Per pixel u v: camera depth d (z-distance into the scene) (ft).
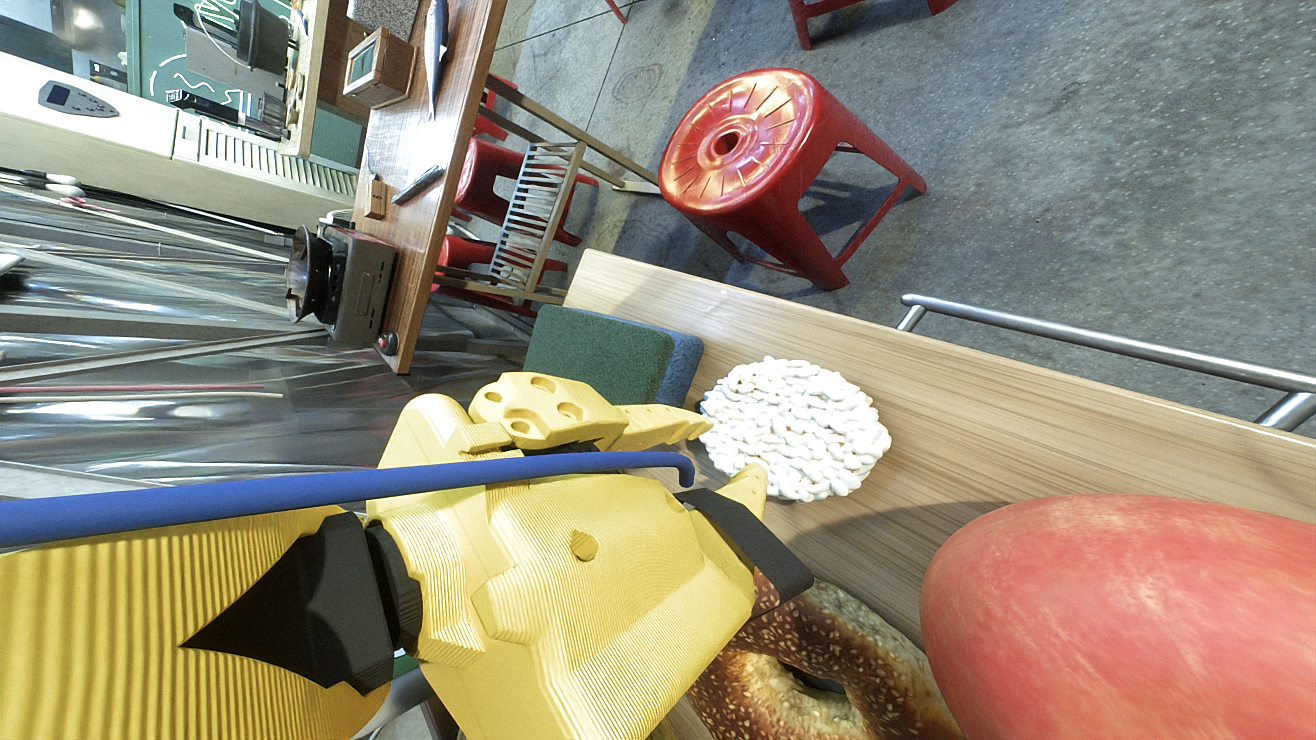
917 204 2.764
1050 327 0.586
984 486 0.377
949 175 2.649
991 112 2.516
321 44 5.390
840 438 0.424
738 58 3.742
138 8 7.011
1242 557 0.178
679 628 0.168
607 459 0.182
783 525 0.505
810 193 3.257
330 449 3.311
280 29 5.801
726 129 2.079
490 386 0.241
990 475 0.375
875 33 2.971
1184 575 0.178
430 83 2.306
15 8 9.598
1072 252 2.263
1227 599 0.166
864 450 0.404
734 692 0.446
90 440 6.373
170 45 7.442
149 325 2.589
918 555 0.410
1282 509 0.273
